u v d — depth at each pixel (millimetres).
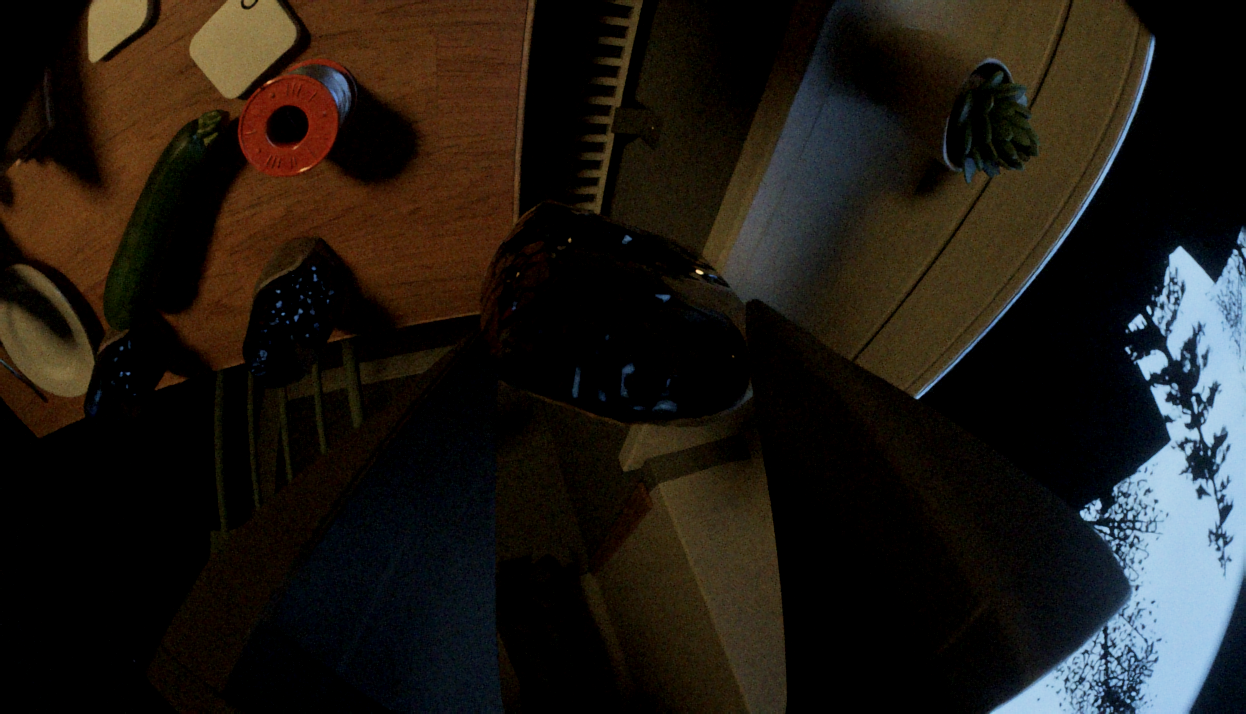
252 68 107
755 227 242
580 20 256
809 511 55
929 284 264
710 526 496
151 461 912
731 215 239
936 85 107
